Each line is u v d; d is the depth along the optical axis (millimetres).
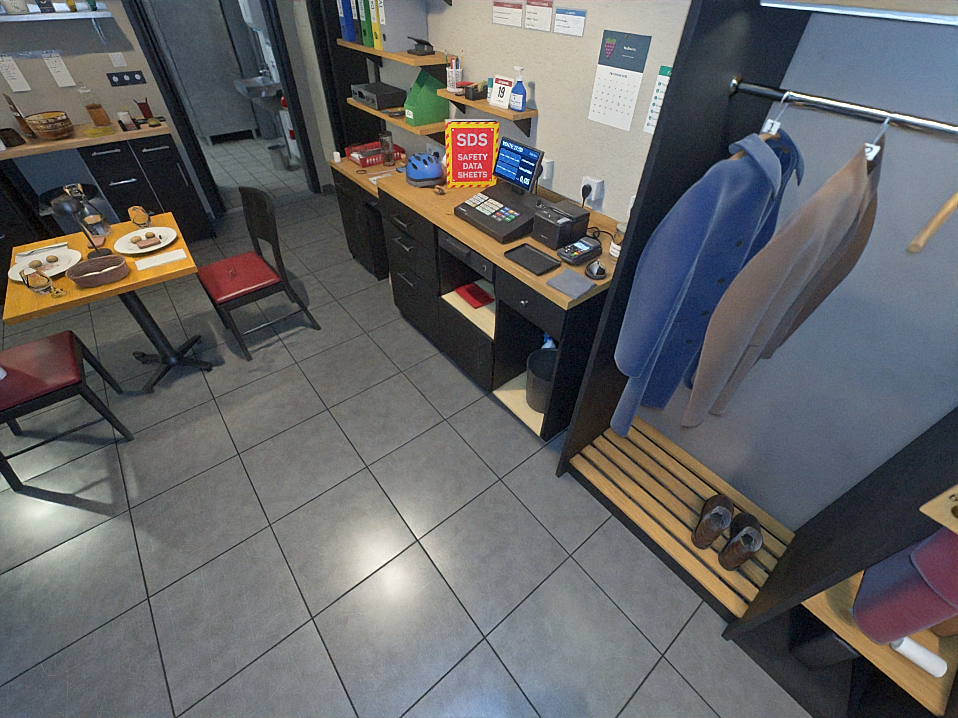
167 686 1367
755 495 1838
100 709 1314
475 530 1793
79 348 1984
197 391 2310
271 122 5492
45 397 1722
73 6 2532
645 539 1746
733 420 1765
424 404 2297
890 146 1048
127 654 1424
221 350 2557
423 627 1522
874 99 1034
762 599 1419
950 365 1136
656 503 1785
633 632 1530
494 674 1426
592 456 1949
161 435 2090
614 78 1545
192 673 1395
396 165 2821
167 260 1909
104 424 2126
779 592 1316
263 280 2320
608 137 1670
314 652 1453
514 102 1832
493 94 1906
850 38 1020
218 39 4765
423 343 2664
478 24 1935
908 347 1194
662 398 1549
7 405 1643
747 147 938
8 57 2556
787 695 1402
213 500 1849
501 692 1390
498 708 1359
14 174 2686
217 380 2375
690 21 791
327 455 2040
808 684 1378
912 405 1245
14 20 2377
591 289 1493
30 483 1873
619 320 1371
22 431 2075
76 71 2787
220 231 3664
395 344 2649
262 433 2121
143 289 2996
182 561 1657
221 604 1551
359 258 3229
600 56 1549
